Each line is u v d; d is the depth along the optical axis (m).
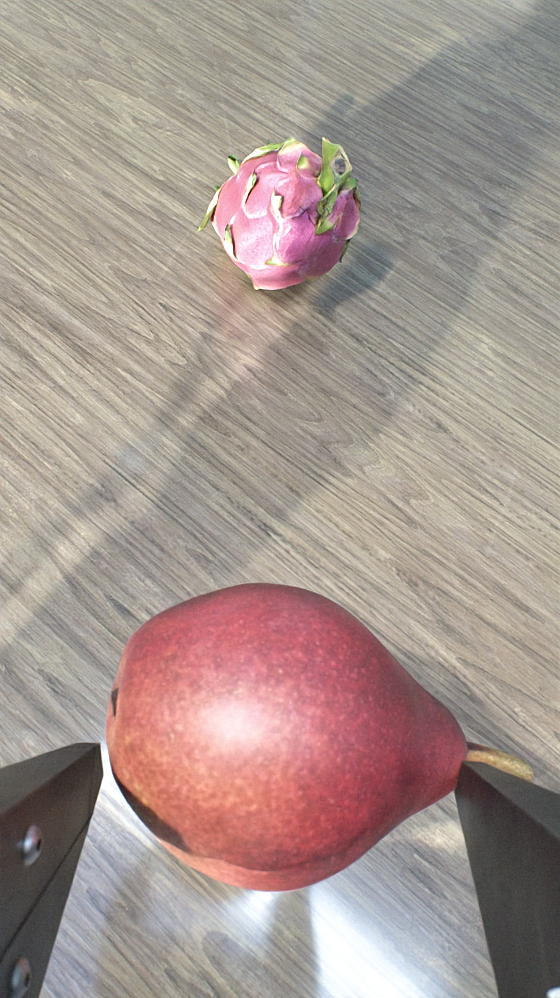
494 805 0.144
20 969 0.120
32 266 0.442
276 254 0.385
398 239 0.487
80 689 0.324
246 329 0.435
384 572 0.367
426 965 0.287
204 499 0.377
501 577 0.373
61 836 0.143
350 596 0.359
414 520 0.384
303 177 0.362
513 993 0.128
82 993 0.271
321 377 0.423
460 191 0.517
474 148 0.543
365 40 0.597
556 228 0.508
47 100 0.519
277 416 0.407
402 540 0.377
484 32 0.622
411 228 0.493
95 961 0.277
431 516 0.386
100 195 0.478
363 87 0.566
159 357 0.418
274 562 0.364
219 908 0.289
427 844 0.308
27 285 0.434
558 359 0.449
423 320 0.453
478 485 0.399
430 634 0.354
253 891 0.293
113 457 0.383
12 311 0.424
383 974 0.284
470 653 0.351
